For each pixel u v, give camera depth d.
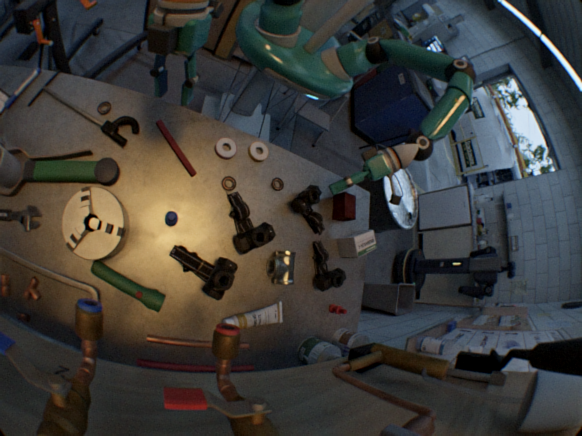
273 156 0.535
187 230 0.395
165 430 0.098
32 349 0.079
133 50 1.038
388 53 0.527
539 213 1.555
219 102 1.211
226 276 0.364
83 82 0.273
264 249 0.484
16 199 0.179
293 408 0.181
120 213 0.282
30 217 0.198
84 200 0.236
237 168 0.475
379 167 0.436
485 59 2.298
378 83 1.907
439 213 2.569
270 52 0.527
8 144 0.155
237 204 0.443
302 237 0.547
